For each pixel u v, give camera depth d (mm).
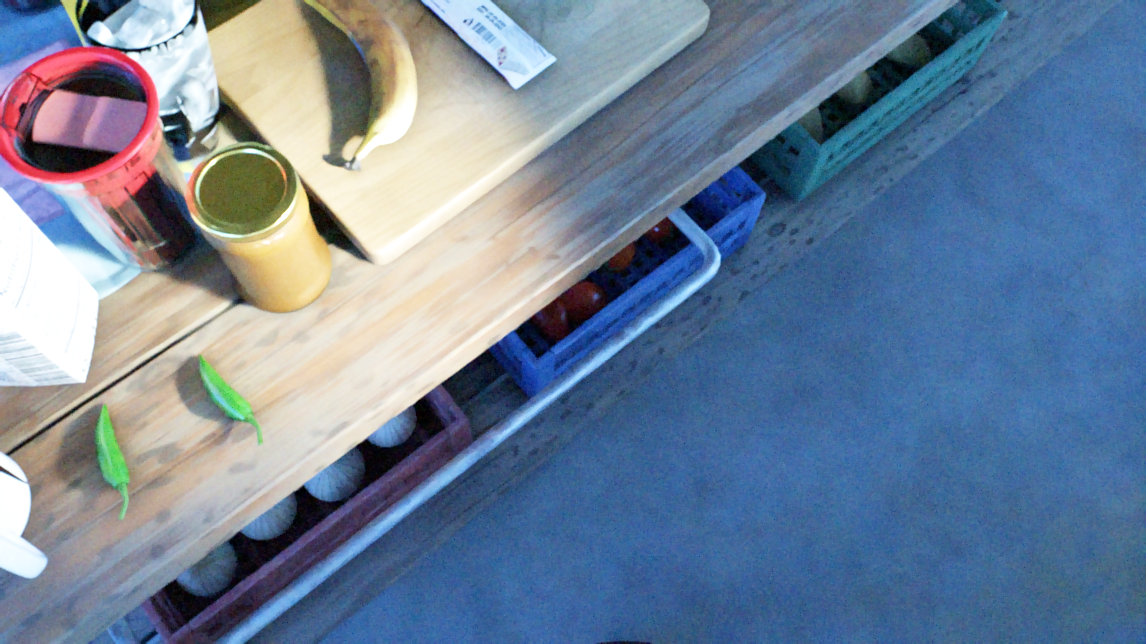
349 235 753
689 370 1667
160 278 744
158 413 703
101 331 725
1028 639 1520
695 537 1554
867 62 889
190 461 690
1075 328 1739
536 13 836
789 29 873
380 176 764
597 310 1359
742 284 1435
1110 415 1676
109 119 623
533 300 761
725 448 1615
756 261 1452
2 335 618
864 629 1513
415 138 780
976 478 1619
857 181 1517
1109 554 1580
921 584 1545
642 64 822
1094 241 1812
